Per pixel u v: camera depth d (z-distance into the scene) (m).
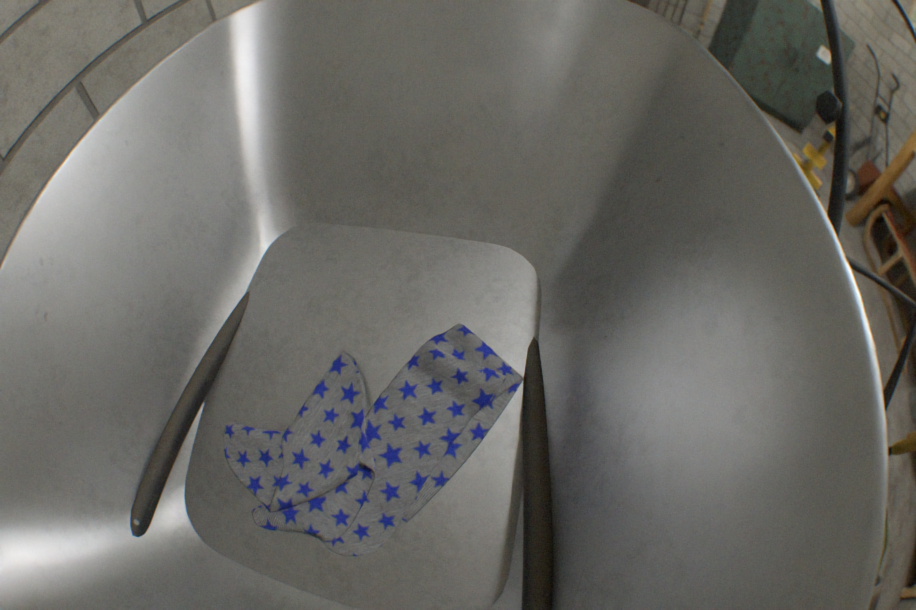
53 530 0.103
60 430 0.147
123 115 0.194
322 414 0.294
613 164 0.326
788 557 0.084
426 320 0.349
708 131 0.210
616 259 0.291
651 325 0.231
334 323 0.344
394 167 0.389
